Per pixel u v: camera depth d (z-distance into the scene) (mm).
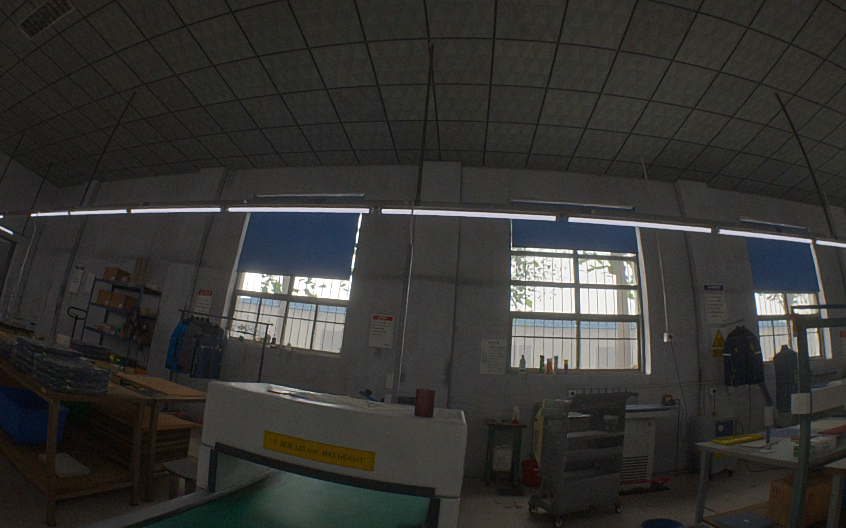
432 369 3894
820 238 1817
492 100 3583
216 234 5054
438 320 4078
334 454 770
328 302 4642
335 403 895
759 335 3441
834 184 3201
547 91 3320
